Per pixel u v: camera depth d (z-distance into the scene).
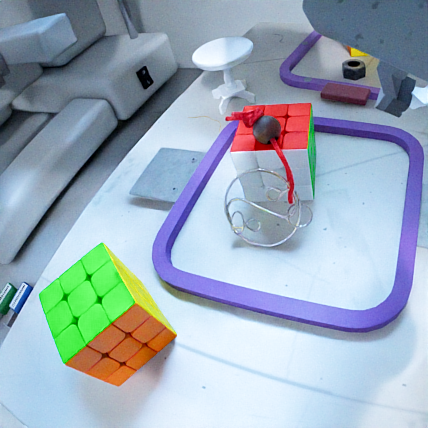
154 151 0.306
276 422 0.167
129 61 0.448
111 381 0.160
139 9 0.589
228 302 0.208
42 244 0.341
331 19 0.117
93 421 0.152
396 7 0.105
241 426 0.164
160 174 0.274
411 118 0.341
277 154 0.219
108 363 0.152
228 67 0.300
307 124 0.243
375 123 0.334
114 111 0.458
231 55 0.299
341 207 0.266
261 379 0.183
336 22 0.118
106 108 0.432
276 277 0.227
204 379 0.179
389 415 0.172
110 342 0.148
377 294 0.221
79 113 0.406
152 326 0.170
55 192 0.364
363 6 0.108
